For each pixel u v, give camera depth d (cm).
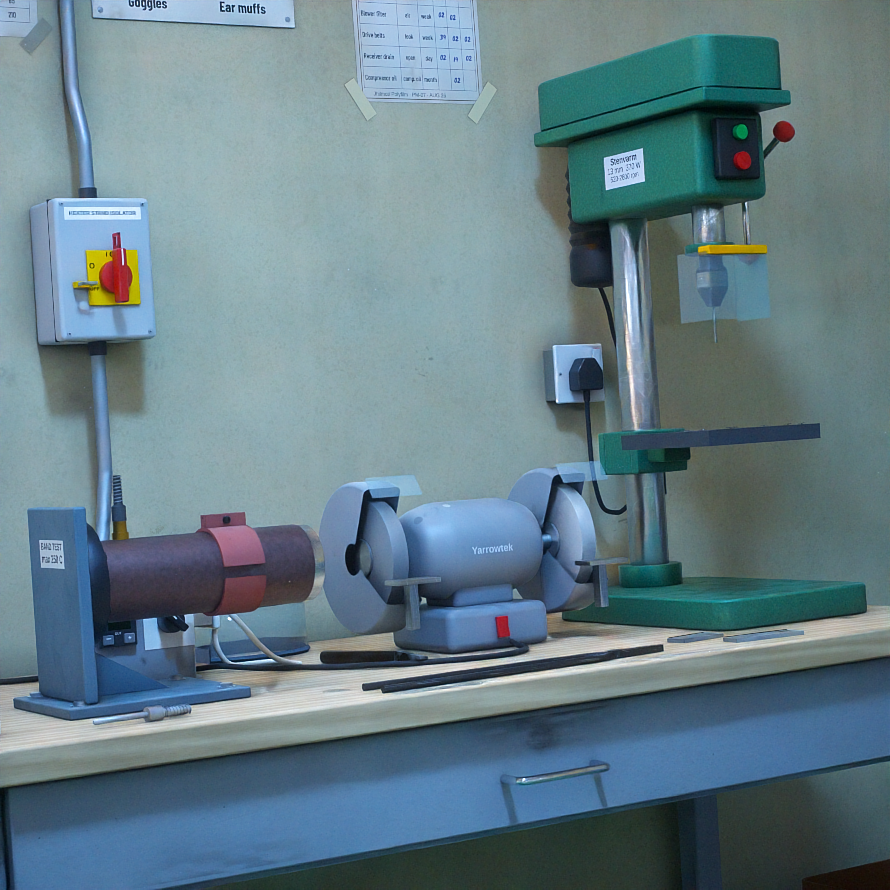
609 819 314.3
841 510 340.5
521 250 309.1
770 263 334.2
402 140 298.9
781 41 336.9
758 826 329.4
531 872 306.7
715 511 326.7
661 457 289.5
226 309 283.5
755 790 329.3
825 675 254.0
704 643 251.9
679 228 324.7
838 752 254.7
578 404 313.6
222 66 284.3
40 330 267.7
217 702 224.0
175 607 228.4
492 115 307.1
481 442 304.4
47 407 269.7
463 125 304.4
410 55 299.9
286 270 288.5
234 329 284.1
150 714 210.5
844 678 255.6
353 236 294.2
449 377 301.8
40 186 270.1
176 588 227.1
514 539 263.7
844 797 339.0
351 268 293.9
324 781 217.5
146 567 225.4
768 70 275.2
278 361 287.4
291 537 235.9
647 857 317.8
